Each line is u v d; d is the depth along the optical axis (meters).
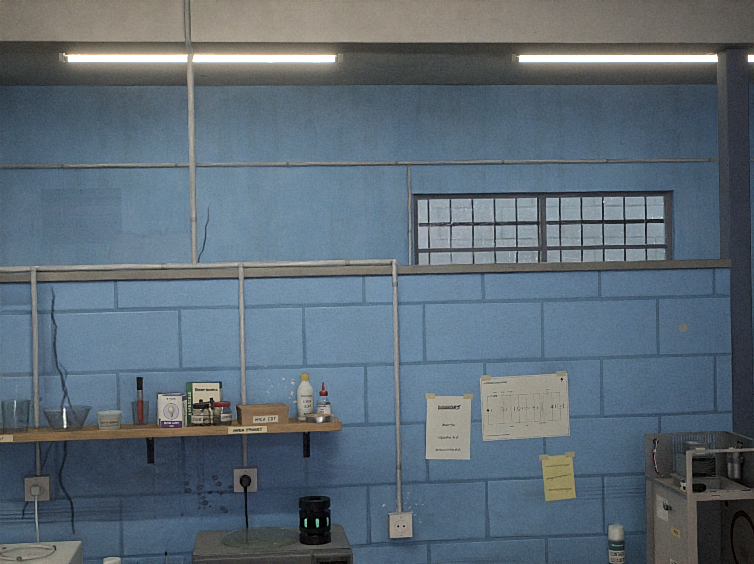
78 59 5.041
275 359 3.769
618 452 3.903
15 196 6.193
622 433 3.904
